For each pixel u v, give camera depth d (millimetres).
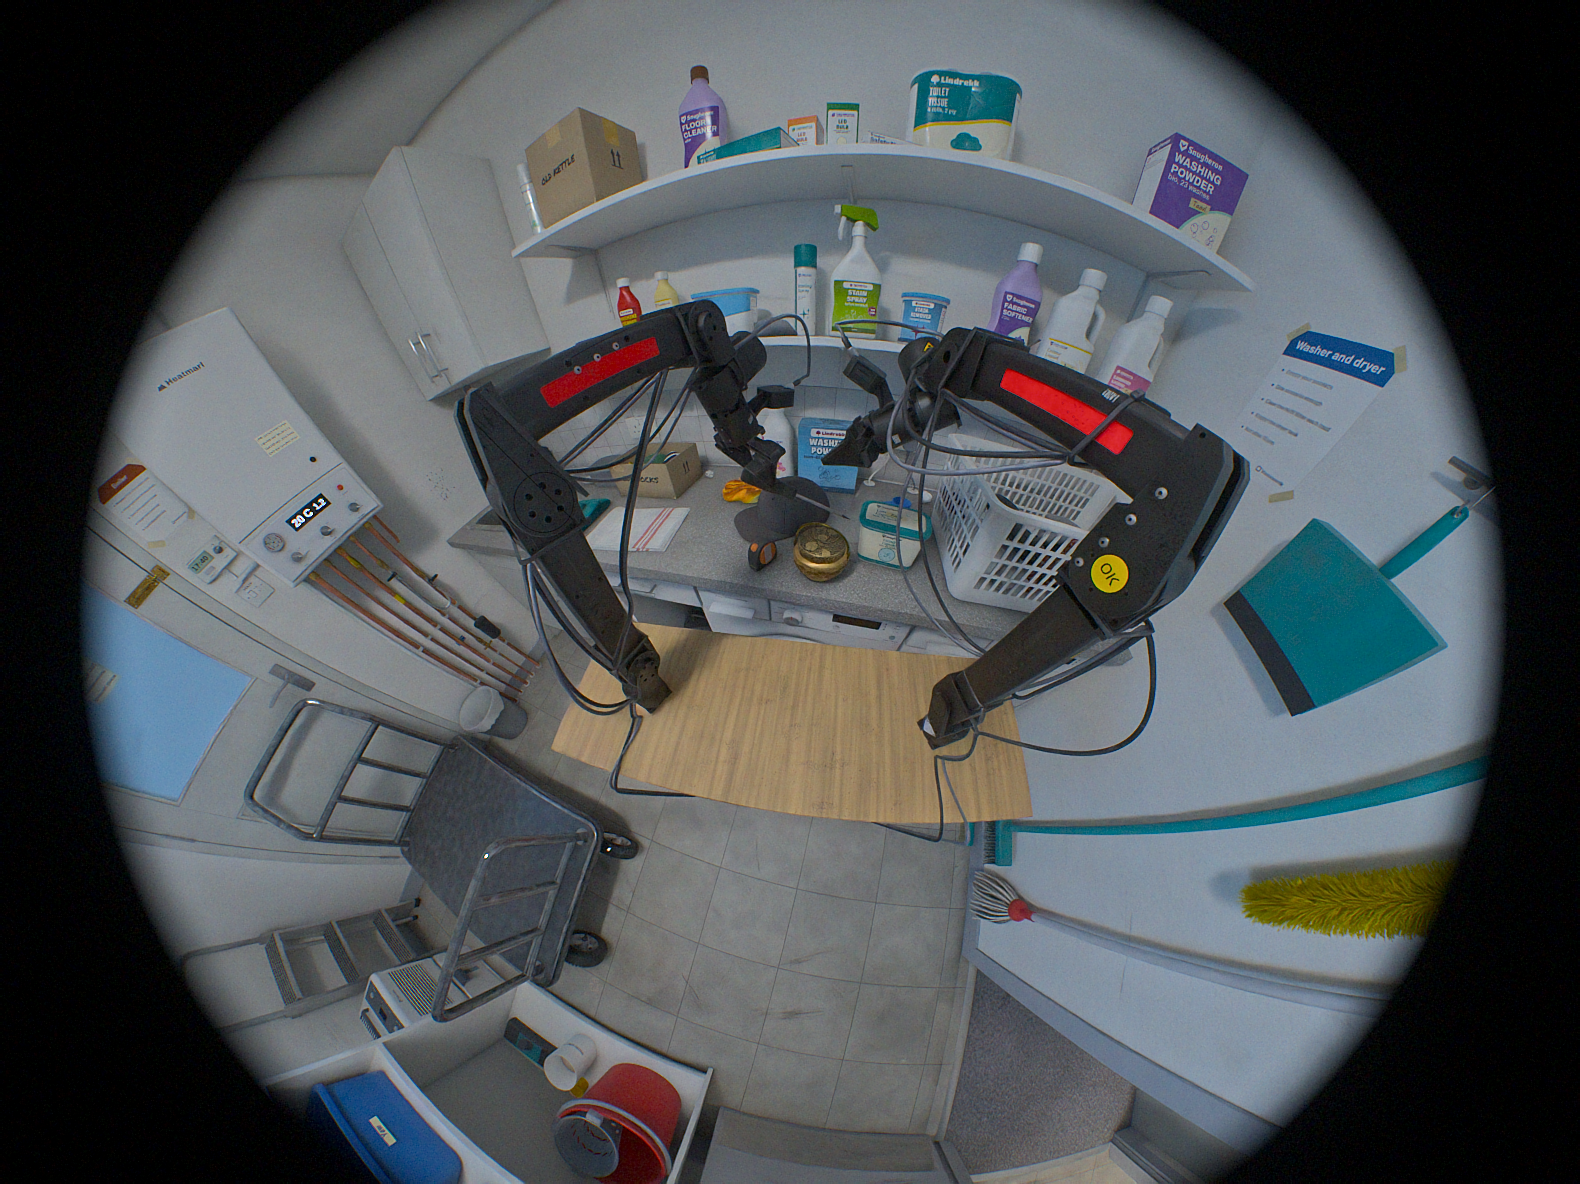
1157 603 103
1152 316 233
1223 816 174
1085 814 498
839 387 710
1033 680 225
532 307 534
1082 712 621
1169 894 215
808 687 463
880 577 632
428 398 564
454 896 492
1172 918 185
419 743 762
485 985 395
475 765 818
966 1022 476
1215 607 290
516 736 1165
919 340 247
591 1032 409
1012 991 391
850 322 238
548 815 756
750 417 339
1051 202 172
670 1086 321
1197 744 281
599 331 634
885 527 559
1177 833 258
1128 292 269
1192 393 282
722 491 837
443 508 802
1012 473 625
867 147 170
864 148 172
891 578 631
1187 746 301
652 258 462
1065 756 639
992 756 378
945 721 326
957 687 309
